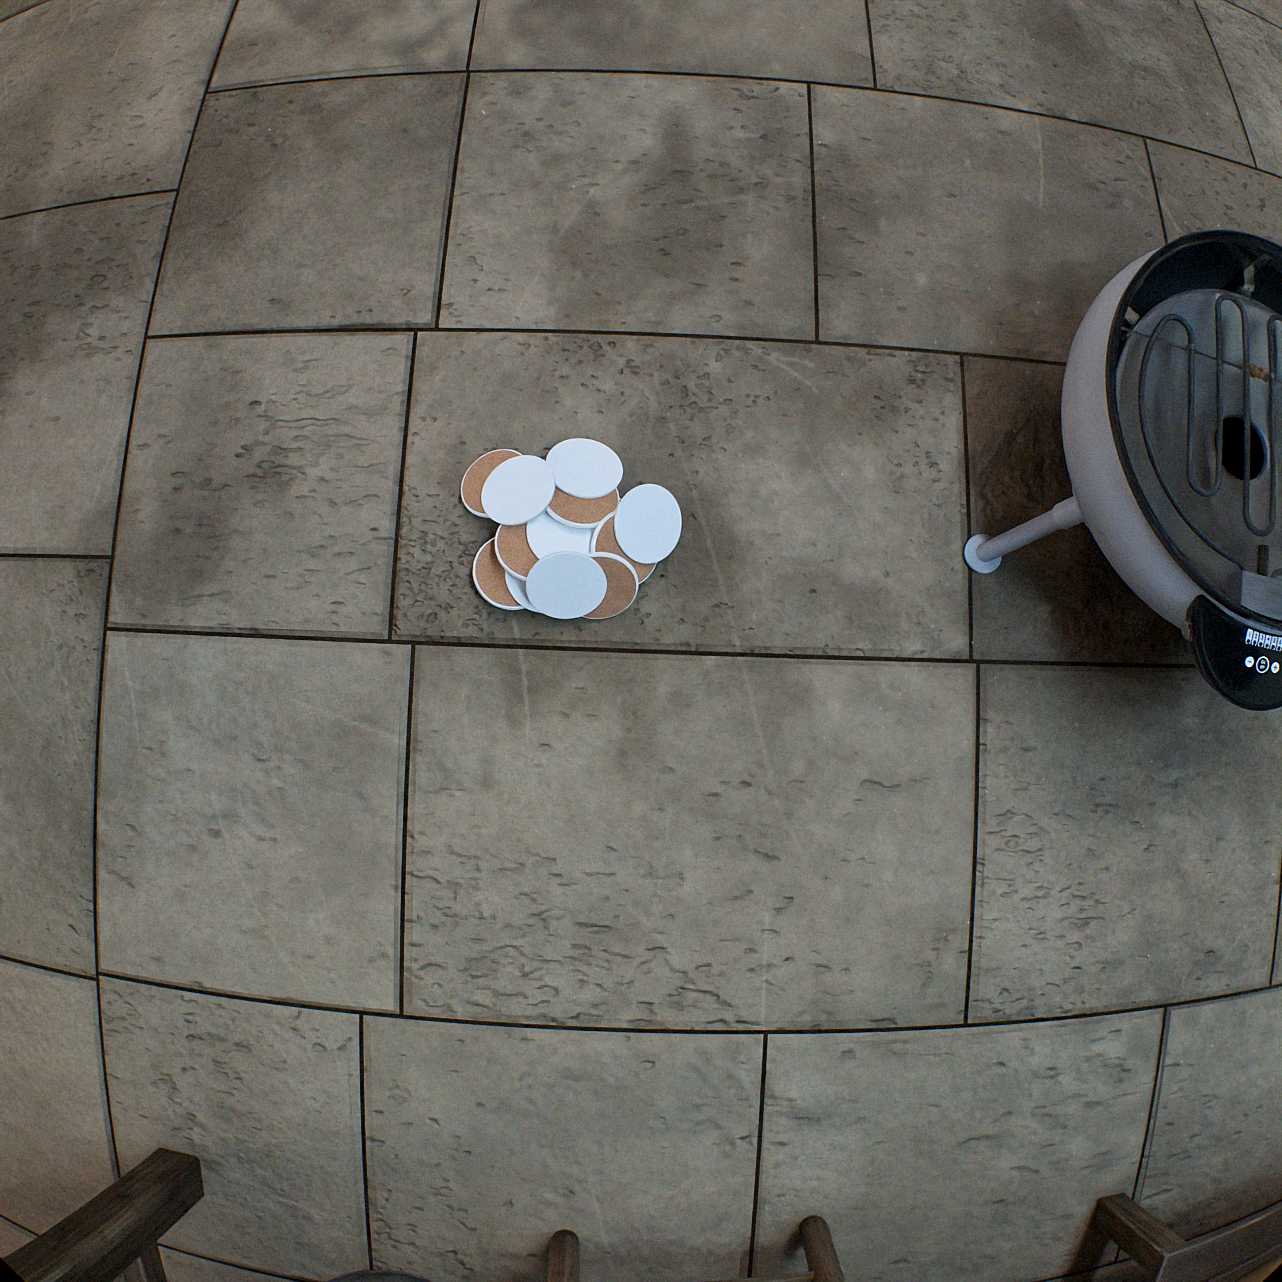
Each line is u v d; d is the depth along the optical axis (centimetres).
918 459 114.0
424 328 115.6
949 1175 102.5
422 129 119.0
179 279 115.7
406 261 116.3
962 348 116.3
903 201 118.8
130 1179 88.7
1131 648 111.4
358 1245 99.8
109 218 117.0
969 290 117.2
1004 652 111.1
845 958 106.1
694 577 111.6
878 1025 105.3
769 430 114.1
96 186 117.7
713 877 107.1
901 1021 105.3
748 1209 101.9
